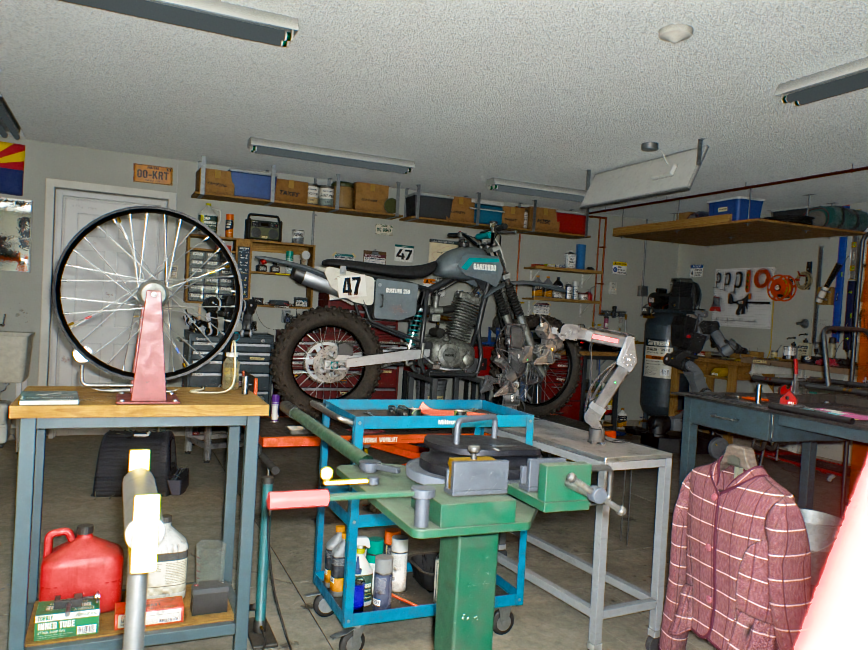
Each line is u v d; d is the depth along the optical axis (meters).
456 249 4.626
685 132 4.391
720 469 2.272
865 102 3.654
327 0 2.771
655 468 6.179
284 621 2.851
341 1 2.765
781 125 4.134
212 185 6.066
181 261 6.330
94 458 5.389
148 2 2.743
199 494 4.573
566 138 4.685
